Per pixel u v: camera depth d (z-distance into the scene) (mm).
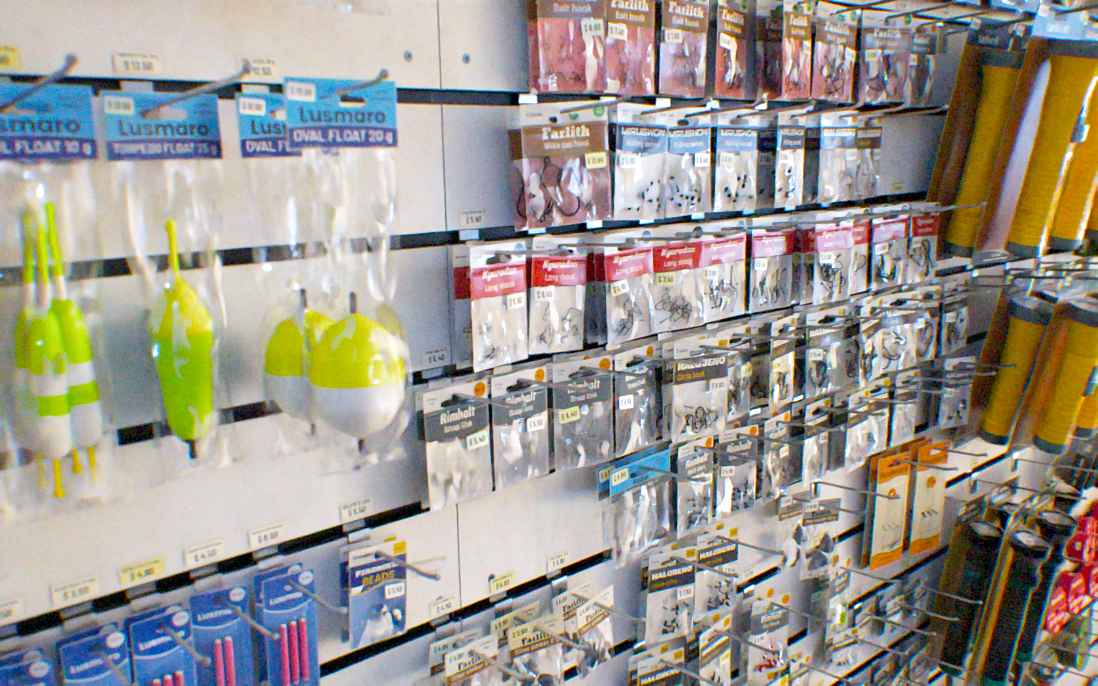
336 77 657
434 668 774
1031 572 1292
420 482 741
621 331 830
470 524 799
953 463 1401
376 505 733
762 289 985
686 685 1019
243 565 670
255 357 649
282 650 662
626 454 917
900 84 1074
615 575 933
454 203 738
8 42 524
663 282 865
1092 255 1541
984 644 1378
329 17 647
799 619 1178
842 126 1015
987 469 1485
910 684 1354
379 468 730
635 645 968
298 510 689
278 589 655
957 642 1385
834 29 987
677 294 885
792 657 1152
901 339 1161
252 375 649
